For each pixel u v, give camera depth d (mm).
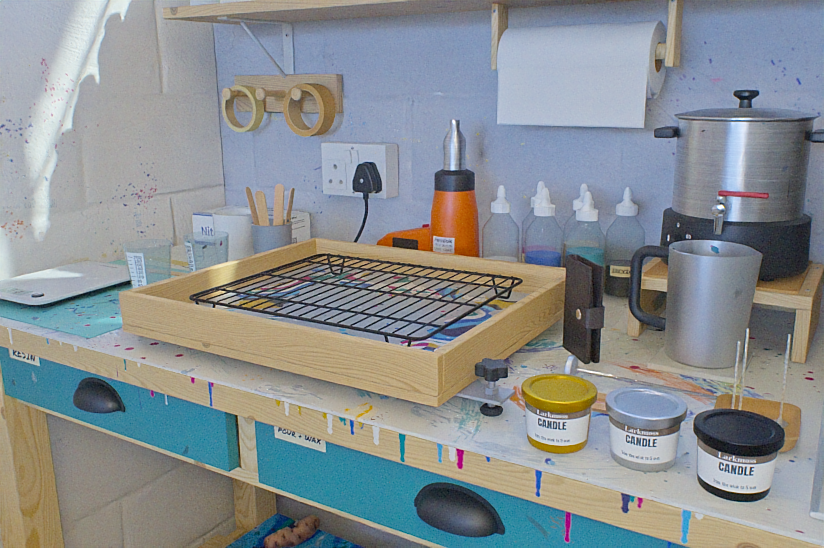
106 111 1429
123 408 1038
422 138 1422
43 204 1342
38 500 1275
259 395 832
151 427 1018
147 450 1605
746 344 730
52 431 1410
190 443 981
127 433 1049
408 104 1423
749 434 607
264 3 1279
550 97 1130
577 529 708
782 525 573
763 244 904
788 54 1081
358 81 1469
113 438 1528
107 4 1400
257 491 1749
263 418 835
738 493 602
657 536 619
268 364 841
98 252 1447
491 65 1199
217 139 1675
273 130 1603
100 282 1214
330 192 1502
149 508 1628
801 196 923
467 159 1382
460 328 929
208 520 1784
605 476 646
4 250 1292
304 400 807
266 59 1573
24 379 1160
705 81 1146
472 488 761
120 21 1427
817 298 948
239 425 951
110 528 1548
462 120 1370
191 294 1043
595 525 697
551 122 1137
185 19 1422
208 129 1646
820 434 718
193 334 896
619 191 1249
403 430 736
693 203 944
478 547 773
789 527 571
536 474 667
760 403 753
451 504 756
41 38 1302
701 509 596
